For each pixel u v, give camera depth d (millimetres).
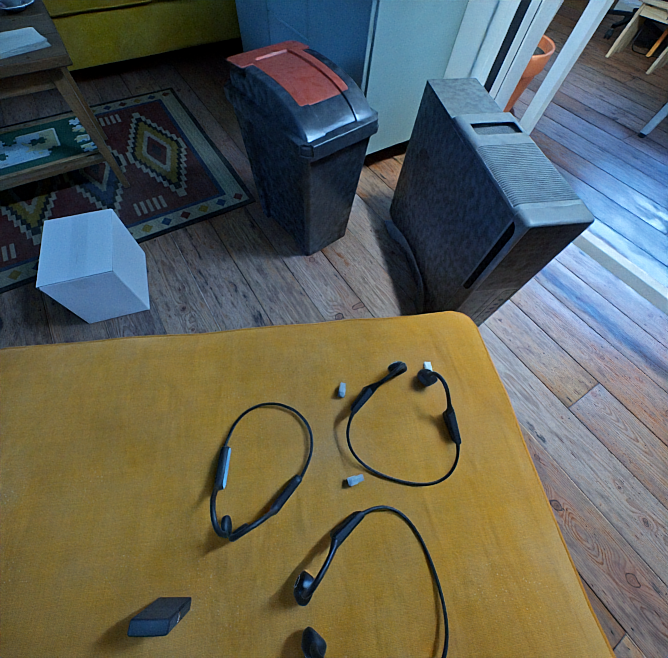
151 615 271
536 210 551
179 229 1167
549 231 560
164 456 378
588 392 901
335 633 304
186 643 299
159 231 1150
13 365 428
